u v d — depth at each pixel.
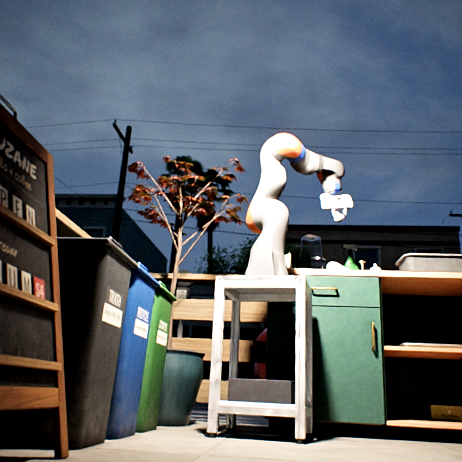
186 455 1.527
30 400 1.211
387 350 2.650
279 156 2.721
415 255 2.885
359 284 2.714
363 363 2.588
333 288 2.682
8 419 1.556
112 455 1.446
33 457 1.333
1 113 1.343
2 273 1.208
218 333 2.282
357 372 2.578
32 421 1.546
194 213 3.361
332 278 2.739
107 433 1.870
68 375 1.573
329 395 2.558
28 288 1.305
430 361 3.029
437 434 2.514
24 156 1.454
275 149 2.697
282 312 2.711
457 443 2.492
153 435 2.125
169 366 2.699
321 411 2.539
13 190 1.346
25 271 1.327
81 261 1.672
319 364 2.609
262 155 2.765
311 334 2.518
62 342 1.453
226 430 2.601
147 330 2.215
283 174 2.648
